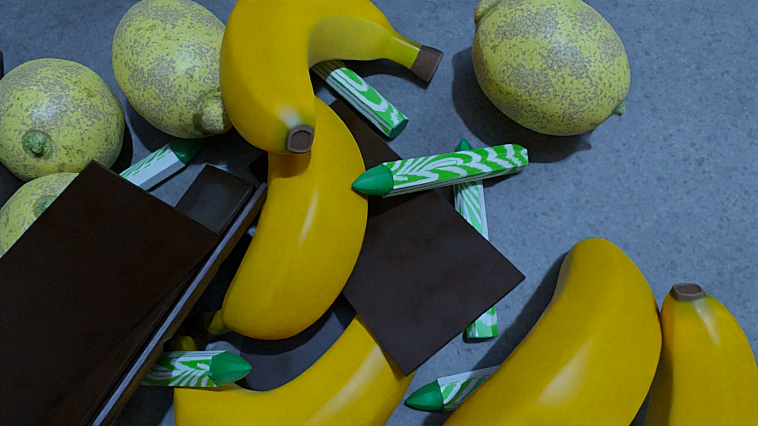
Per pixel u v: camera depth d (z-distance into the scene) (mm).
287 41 270
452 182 303
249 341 321
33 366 281
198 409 275
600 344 221
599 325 226
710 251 319
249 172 355
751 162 331
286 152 247
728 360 228
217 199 317
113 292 276
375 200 309
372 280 284
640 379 222
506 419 215
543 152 343
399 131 350
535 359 223
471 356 314
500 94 307
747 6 357
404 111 358
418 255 283
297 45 275
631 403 217
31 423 301
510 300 321
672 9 361
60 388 296
